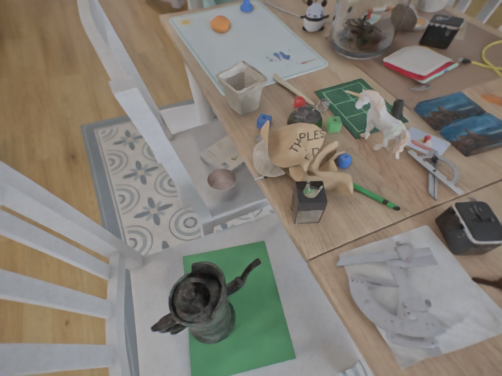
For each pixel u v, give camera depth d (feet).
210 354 2.075
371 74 2.405
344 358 2.074
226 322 1.947
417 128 2.050
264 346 2.102
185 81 6.425
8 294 1.237
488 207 1.460
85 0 1.886
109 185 4.777
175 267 2.449
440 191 1.740
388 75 2.394
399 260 1.459
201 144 3.284
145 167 5.002
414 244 1.539
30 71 6.493
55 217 1.602
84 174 4.912
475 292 1.401
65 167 4.995
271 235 2.622
